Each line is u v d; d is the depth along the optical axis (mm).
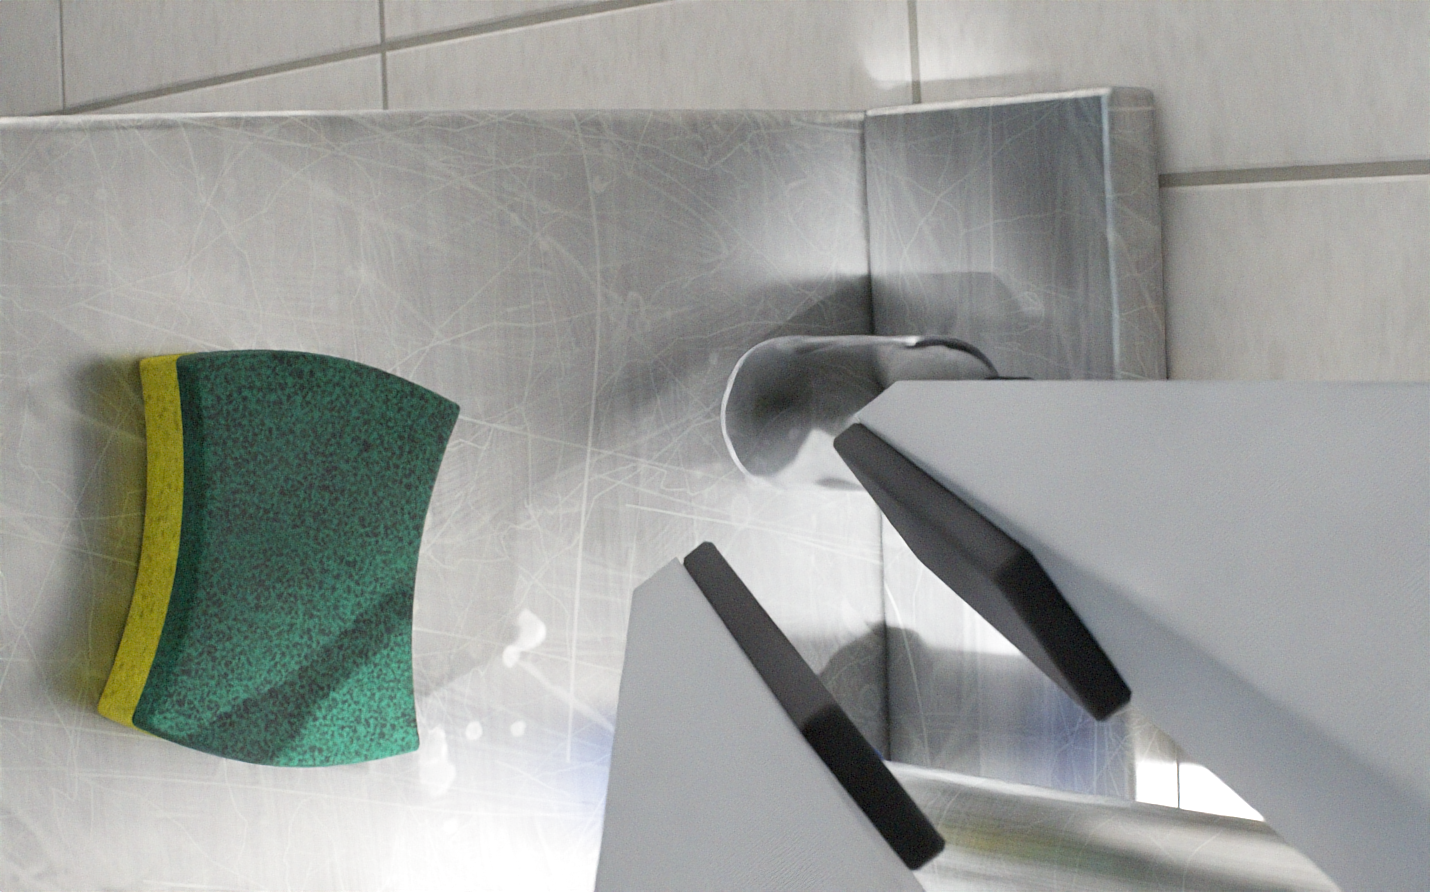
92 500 530
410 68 879
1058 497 100
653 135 630
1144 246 619
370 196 575
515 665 607
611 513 625
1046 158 627
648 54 778
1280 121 596
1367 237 580
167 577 526
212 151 547
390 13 886
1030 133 630
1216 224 615
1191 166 619
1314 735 70
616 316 624
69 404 526
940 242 658
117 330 533
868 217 681
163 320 540
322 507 537
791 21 727
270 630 529
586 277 618
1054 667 106
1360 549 77
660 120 632
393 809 584
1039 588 104
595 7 797
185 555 521
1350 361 587
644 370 631
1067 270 625
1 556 516
